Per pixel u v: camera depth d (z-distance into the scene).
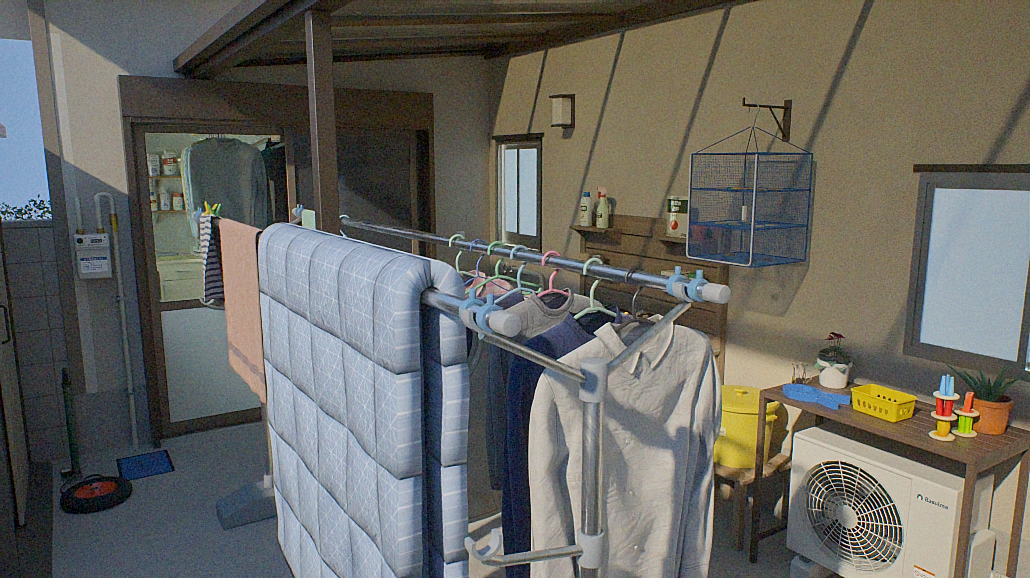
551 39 4.703
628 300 4.305
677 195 3.935
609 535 1.542
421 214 5.339
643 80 4.073
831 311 3.206
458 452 1.349
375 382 1.336
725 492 3.752
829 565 2.926
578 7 4.500
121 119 4.130
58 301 4.167
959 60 2.660
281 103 4.540
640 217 4.147
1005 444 2.444
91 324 4.267
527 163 5.176
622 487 1.558
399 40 4.200
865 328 3.076
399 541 1.309
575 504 1.463
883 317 3.004
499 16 3.663
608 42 4.293
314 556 1.838
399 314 1.240
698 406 1.627
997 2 2.537
